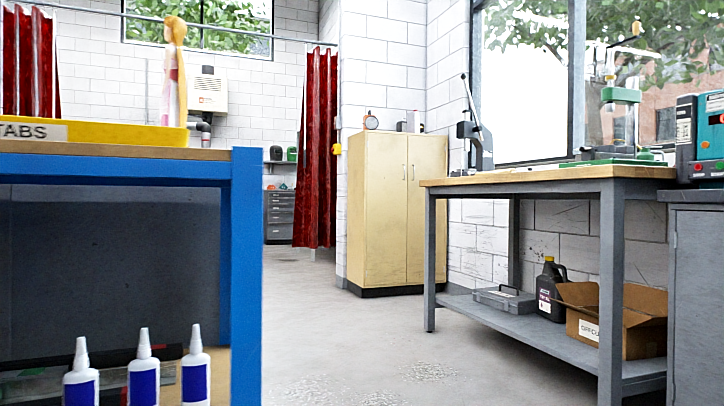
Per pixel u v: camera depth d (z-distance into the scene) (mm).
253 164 493
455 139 3441
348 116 3643
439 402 1623
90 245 842
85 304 840
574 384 1793
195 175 475
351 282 3533
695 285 1232
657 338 1573
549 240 2491
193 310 911
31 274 808
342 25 3681
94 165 440
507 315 2128
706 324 1204
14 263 799
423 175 3428
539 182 1644
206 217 918
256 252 496
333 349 2183
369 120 3356
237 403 490
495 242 2957
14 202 798
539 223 2567
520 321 2025
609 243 1351
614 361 1346
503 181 1791
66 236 827
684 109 1385
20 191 801
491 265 2997
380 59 3743
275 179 7483
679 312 1273
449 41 3535
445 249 3509
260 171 496
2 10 2940
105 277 852
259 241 497
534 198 2518
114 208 856
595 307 1859
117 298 860
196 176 475
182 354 815
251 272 494
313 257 5164
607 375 1355
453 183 2154
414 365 1983
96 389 569
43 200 814
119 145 448
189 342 908
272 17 7487
